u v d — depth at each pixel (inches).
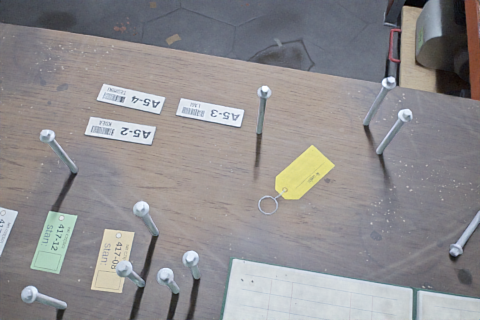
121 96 23.51
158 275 16.22
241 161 22.28
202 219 20.99
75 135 22.58
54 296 19.36
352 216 21.29
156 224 20.82
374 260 20.47
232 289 19.19
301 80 24.38
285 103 23.75
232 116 23.24
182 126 22.99
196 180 21.79
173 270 19.99
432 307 19.25
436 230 21.15
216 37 68.65
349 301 19.15
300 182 21.87
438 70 60.60
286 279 19.44
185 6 70.96
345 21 70.74
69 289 19.51
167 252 20.31
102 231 20.61
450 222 21.33
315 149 22.65
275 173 22.07
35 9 69.94
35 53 24.57
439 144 23.03
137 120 23.04
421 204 21.66
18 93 23.48
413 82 59.65
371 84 24.41
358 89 24.25
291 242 20.68
